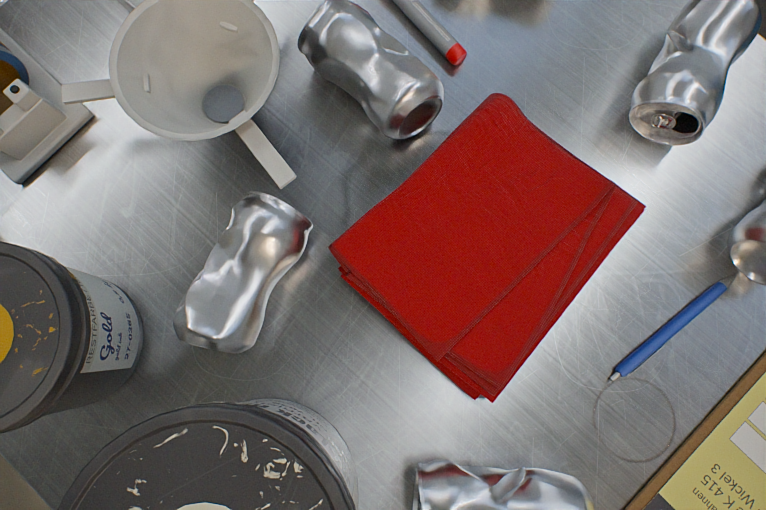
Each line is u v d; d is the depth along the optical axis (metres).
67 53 0.496
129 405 0.438
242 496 0.278
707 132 0.477
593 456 0.428
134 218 0.467
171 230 0.465
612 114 0.480
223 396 0.439
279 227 0.401
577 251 0.425
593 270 0.430
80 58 0.495
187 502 0.277
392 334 0.447
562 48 0.493
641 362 0.433
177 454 0.282
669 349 0.443
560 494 0.370
